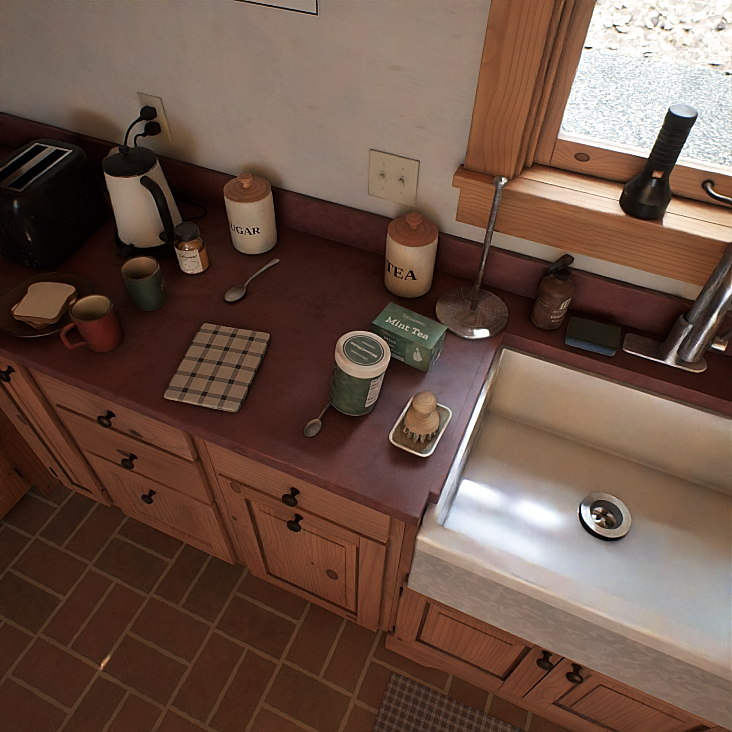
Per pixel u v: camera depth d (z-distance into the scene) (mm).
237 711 1596
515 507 1290
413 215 1237
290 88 1249
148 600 1785
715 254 1102
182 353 1224
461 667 1520
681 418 1230
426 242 1234
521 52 995
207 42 1253
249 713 1593
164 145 1516
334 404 1115
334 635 1727
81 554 1875
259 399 1148
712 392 1177
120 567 1850
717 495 1317
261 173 1448
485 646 1341
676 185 1123
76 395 1293
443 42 1056
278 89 1262
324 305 1324
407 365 1211
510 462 1365
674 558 1220
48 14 1375
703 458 1282
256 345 1224
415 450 1067
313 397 1153
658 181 1046
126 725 1571
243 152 1424
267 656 1687
